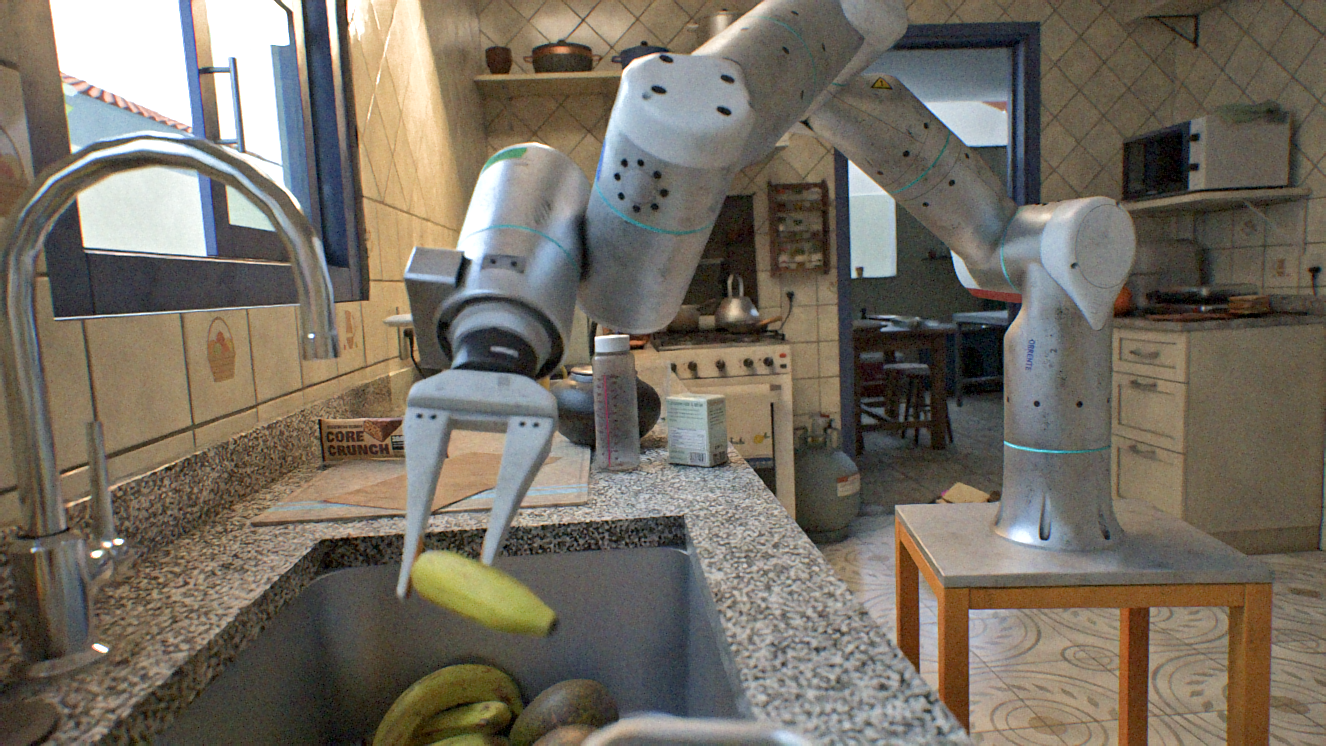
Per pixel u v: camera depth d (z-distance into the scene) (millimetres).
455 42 2727
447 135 2481
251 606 615
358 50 1574
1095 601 913
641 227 599
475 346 541
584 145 3438
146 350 790
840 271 3576
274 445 1033
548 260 587
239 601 619
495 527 472
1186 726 1916
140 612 606
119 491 703
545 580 795
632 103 547
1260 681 907
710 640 626
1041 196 3627
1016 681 2159
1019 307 3717
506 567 792
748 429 2915
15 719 440
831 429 3485
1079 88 3591
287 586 684
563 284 590
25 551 497
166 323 829
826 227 3494
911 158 947
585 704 704
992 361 7096
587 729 635
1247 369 2901
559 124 3421
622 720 797
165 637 558
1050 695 2080
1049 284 963
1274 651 2260
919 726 406
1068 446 978
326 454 1123
